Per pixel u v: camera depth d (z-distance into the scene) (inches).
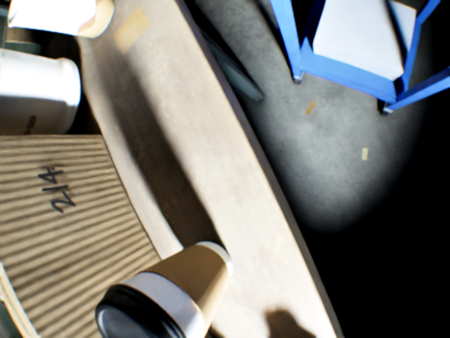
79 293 4.86
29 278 3.87
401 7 18.61
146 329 3.18
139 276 4.48
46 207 5.30
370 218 34.33
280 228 6.34
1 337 10.96
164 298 3.88
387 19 19.71
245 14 38.47
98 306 3.65
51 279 4.39
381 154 32.69
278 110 38.63
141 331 3.34
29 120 6.80
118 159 8.59
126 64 7.96
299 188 38.75
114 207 7.65
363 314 35.67
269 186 6.41
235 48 40.16
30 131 7.36
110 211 7.40
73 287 4.81
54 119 7.90
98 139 8.48
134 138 8.11
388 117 31.52
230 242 7.02
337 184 36.12
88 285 5.24
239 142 6.53
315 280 6.52
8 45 23.11
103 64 8.53
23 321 3.99
